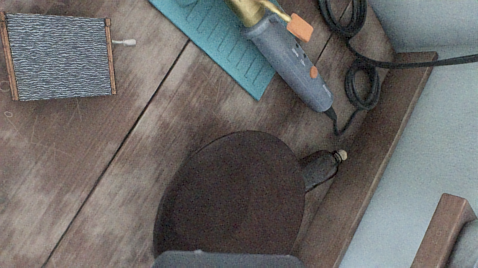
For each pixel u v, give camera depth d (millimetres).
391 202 408
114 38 260
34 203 248
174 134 307
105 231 284
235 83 337
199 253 67
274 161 349
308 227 453
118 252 295
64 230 264
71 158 257
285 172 355
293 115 396
